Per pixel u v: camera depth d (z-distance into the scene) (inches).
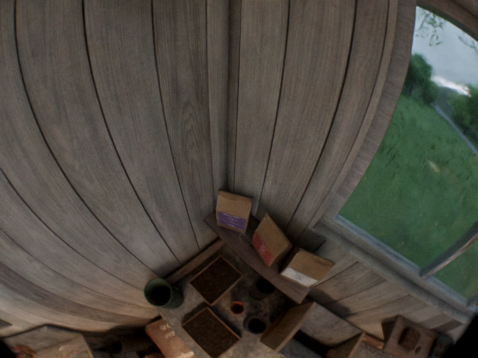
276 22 11.98
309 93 13.12
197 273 33.99
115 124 12.51
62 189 10.44
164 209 21.51
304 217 19.39
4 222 5.32
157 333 31.48
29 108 6.30
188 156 20.57
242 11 13.56
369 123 10.19
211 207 30.06
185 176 21.74
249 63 16.20
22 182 7.03
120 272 19.78
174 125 17.13
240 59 16.76
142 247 21.35
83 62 8.33
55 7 4.47
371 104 9.54
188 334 20.96
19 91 5.16
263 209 25.21
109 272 18.03
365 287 14.60
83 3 6.11
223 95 20.07
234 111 21.03
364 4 6.38
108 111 11.57
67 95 8.45
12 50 3.37
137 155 15.42
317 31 10.05
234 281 31.35
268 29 12.86
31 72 5.45
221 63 17.52
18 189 6.74
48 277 9.82
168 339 30.27
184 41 13.34
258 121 18.85
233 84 19.15
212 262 34.63
